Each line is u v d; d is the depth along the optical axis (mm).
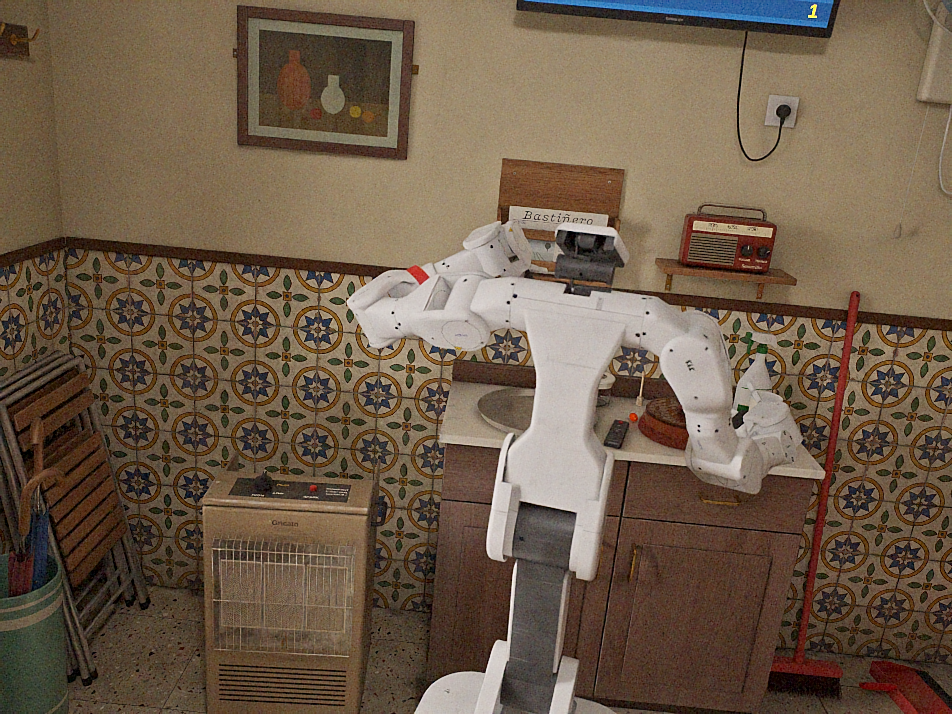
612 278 1513
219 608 2067
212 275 2505
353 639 2146
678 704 2383
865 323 2467
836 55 2245
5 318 2231
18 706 2089
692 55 2260
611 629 2316
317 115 2339
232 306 2533
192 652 2537
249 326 2550
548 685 1742
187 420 2655
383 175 2393
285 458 2682
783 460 1809
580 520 1560
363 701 2399
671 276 2444
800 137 2313
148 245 2473
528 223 2366
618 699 2387
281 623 2086
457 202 2408
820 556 2710
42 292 2402
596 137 2336
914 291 2432
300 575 2077
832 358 2504
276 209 2436
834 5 2095
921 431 2563
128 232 2475
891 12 2207
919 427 2560
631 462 2159
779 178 2350
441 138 2355
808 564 2721
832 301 2451
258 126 2355
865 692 2636
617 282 2460
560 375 1526
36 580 2135
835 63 2251
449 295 1671
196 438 2673
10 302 2248
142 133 2385
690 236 2290
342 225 2442
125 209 2455
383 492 2705
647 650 2327
